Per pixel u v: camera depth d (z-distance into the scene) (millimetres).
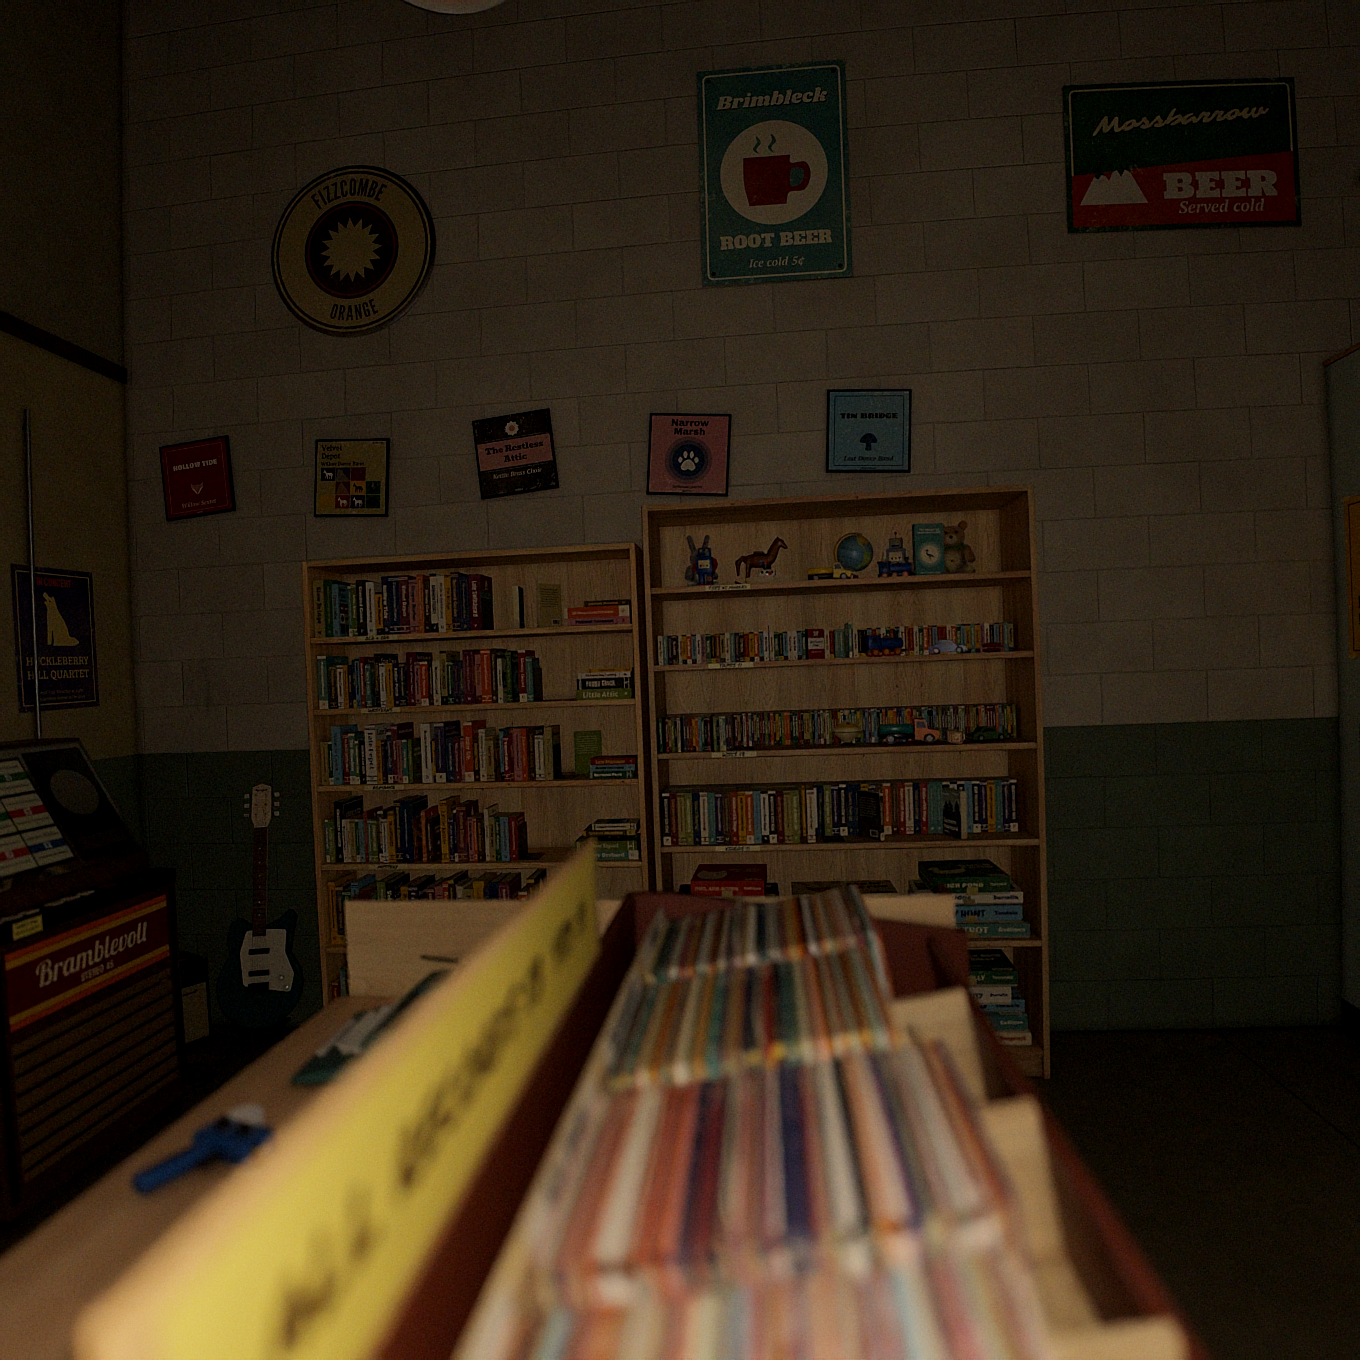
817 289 3353
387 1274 612
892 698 3322
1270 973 3216
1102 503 3254
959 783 3093
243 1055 3361
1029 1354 539
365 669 3290
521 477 3475
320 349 3571
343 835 3312
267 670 3618
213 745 3650
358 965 1916
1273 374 3179
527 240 3471
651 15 3402
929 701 3308
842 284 3342
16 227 3098
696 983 1378
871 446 3329
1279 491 3184
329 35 3546
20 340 3118
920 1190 736
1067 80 3238
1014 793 3074
